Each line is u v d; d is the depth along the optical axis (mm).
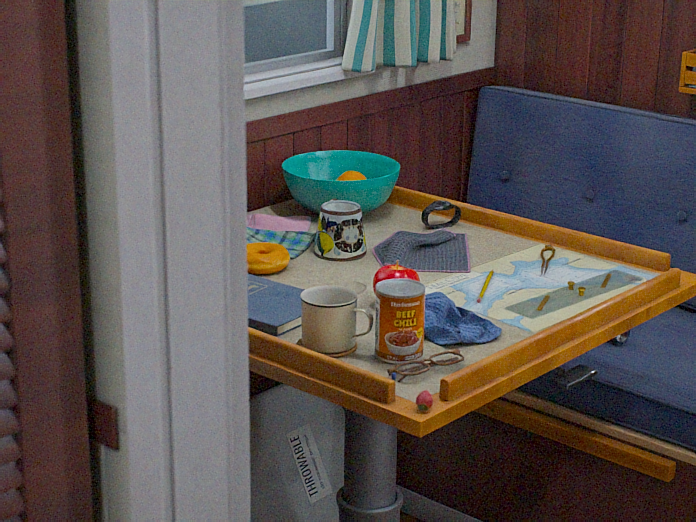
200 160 1140
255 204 2831
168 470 1201
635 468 2624
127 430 1217
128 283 1164
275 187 2864
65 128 1147
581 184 3131
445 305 2175
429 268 2462
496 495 2918
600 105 3098
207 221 1162
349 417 2490
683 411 2566
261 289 2303
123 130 1119
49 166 1143
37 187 1139
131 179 1128
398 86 3093
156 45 1082
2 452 1181
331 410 3025
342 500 2553
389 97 3069
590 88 3179
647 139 2998
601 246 2544
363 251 2521
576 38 3173
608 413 2679
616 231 3081
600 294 2349
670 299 2349
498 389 1997
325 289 2128
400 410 1901
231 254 1229
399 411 1896
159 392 1172
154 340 1158
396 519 2557
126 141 1120
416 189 3231
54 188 1152
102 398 1254
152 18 1073
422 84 3147
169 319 1157
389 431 2490
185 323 1170
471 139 3351
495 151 3271
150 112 1093
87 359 1256
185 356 1179
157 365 1164
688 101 3018
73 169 1201
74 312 1199
